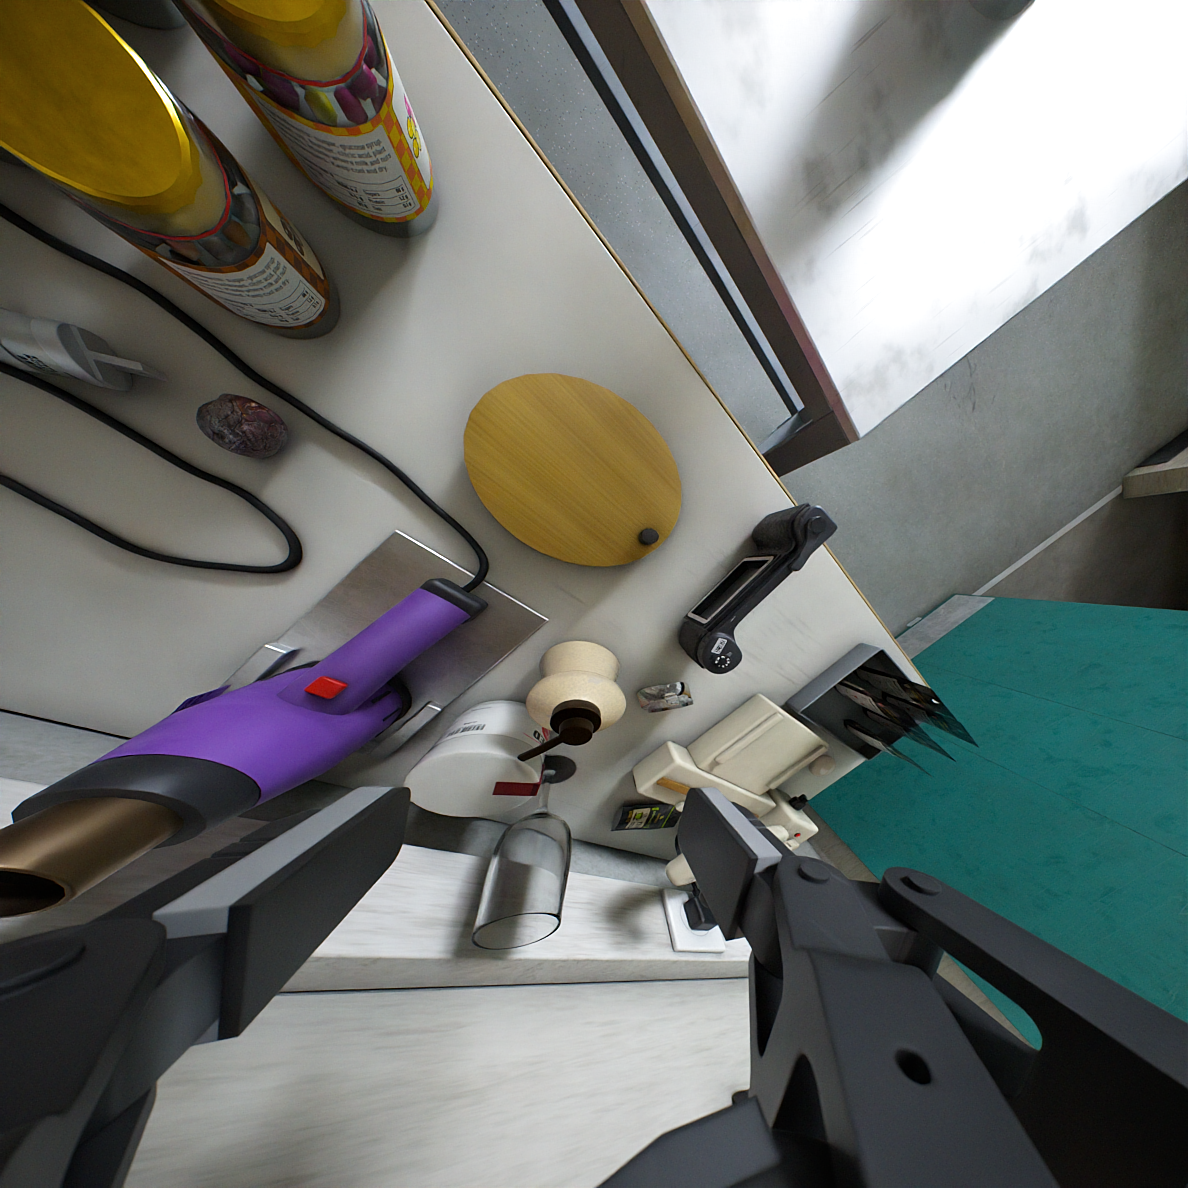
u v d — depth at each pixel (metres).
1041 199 0.272
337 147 0.147
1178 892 0.646
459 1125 0.213
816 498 1.167
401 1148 0.193
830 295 0.264
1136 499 1.638
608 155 0.681
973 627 1.377
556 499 0.256
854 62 0.209
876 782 1.162
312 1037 0.206
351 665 0.224
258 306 0.171
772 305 0.273
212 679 0.266
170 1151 0.156
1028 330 1.091
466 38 0.577
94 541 0.213
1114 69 0.246
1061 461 1.393
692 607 0.356
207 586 0.238
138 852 0.144
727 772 0.424
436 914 0.260
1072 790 0.841
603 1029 0.308
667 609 0.349
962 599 1.522
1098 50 0.239
